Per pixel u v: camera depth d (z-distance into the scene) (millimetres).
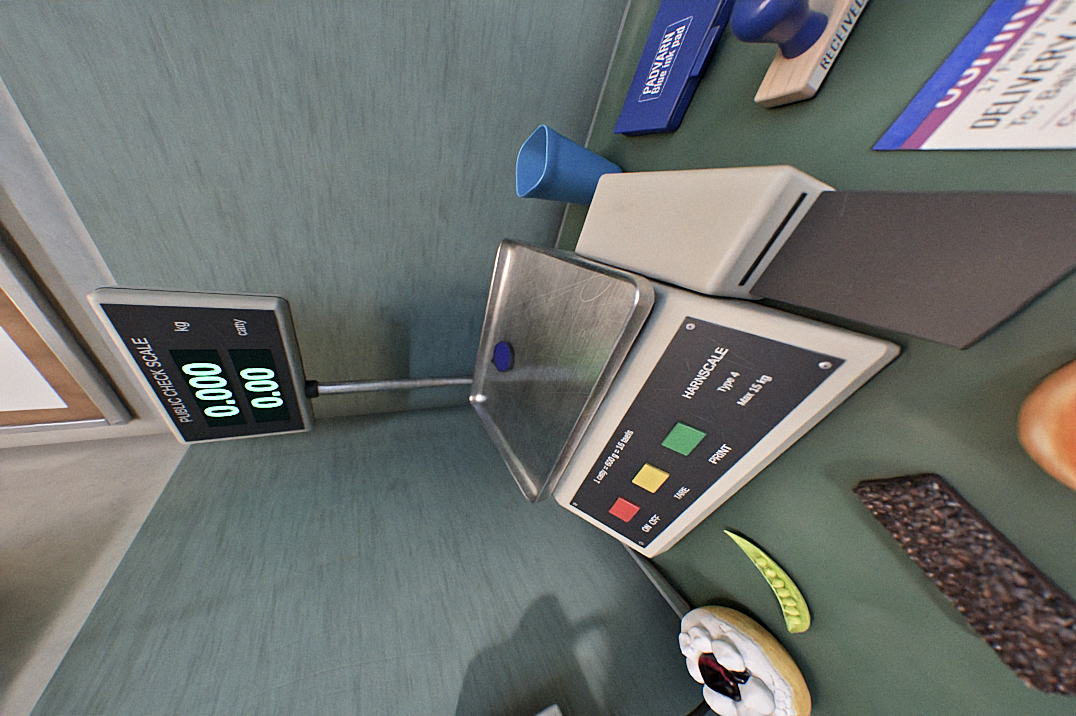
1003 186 145
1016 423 147
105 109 252
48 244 287
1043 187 137
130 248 309
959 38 152
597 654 298
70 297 315
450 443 526
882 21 173
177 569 298
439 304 475
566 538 404
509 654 286
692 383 212
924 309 142
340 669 257
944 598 169
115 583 280
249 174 308
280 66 273
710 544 285
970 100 149
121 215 292
